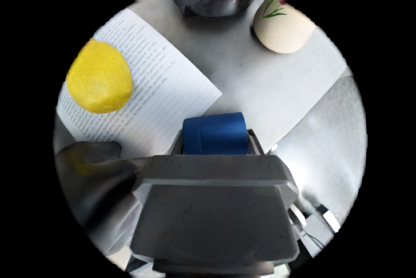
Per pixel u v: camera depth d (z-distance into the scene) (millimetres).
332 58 164
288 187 81
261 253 52
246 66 172
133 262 330
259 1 156
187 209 71
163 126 187
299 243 413
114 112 186
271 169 87
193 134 137
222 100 180
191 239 59
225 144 137
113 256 225
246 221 65
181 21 165
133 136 190
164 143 190
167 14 163
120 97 140
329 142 1092
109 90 128
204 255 50
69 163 94
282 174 83
